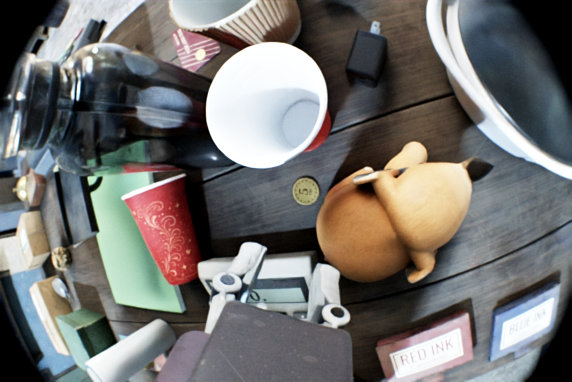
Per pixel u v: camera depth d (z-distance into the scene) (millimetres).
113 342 429
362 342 272
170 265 275
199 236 321
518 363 863
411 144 222
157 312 369
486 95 145
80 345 355
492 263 218
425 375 235
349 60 214
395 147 242
